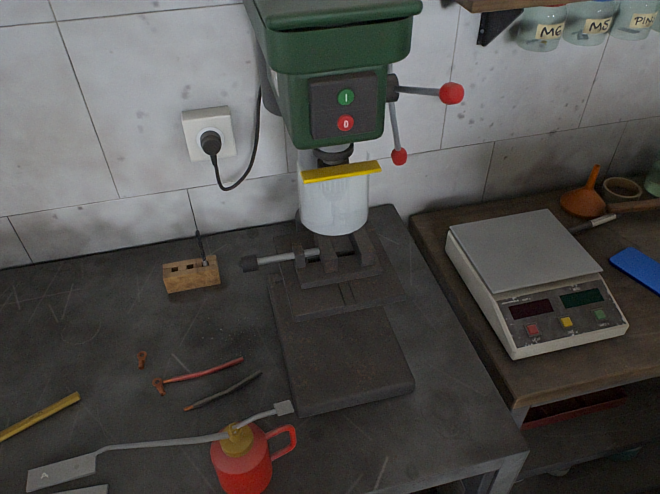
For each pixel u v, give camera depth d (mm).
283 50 494
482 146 1150
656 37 1074
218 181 968
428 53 975
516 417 938
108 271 1037
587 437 1186
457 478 755
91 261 1060
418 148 1112
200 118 909
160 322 938
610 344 933
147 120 928
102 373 860
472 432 772
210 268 981
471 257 988
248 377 840
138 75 874
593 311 928
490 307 939
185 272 974
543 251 997
